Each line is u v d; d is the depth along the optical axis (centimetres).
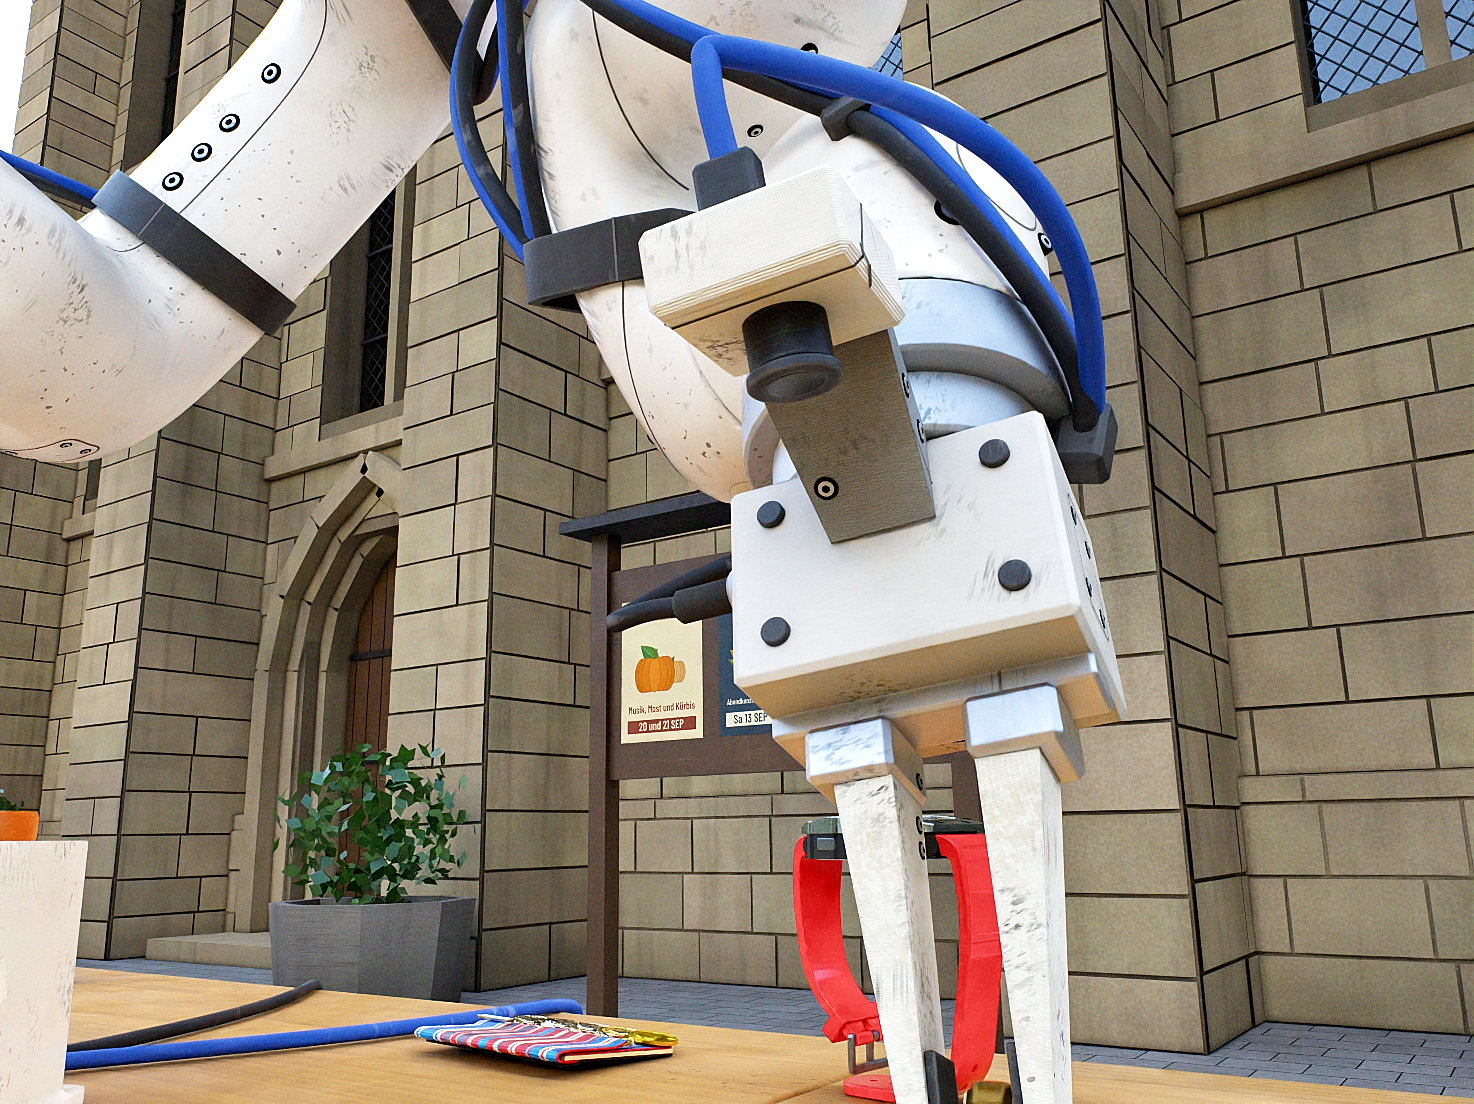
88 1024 50.5
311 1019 50.9
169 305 41.8
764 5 30.1
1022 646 22.5
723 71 28.4
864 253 19.4
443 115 45.7
